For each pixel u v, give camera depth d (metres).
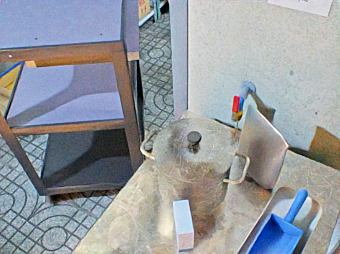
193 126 0.849
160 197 0.920
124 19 1.261
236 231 0.850
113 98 1.544
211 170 0.771
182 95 1.234
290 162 0.982
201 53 1.055
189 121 0.870
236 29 0.933
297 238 0.808
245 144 0.897
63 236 1.825
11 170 2.118
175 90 1.236
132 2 1.519
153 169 0.980
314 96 0.945
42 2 1.362
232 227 0.858
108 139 2.006
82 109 1.503
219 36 0.978
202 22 0.976
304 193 0.839
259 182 0.908
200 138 0.787
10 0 1.379
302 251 0.793
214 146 0.805
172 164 0.782
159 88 2.573
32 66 1.270
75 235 1.827
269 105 1.052
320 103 0.950
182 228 0.754
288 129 1.076
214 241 0.835
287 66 0.927
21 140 2.276
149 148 2.200
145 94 2.534
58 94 1.571
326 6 0.768
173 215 0.884
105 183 1.800
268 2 0.832
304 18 0.815
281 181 0.941
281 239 0.827
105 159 1.911
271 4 0.834
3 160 2.171
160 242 0.838
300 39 0.855
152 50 2.888
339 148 1.021
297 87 0.955
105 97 1.549
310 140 1.059
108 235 0.854
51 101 1.542
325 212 0.877
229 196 0.915
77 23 1.254
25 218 1.901
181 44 1.073
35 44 1.174
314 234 0.839
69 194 1.994
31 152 2.207
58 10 1.318
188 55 1.089
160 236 0.848
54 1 1.364
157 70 2.713
